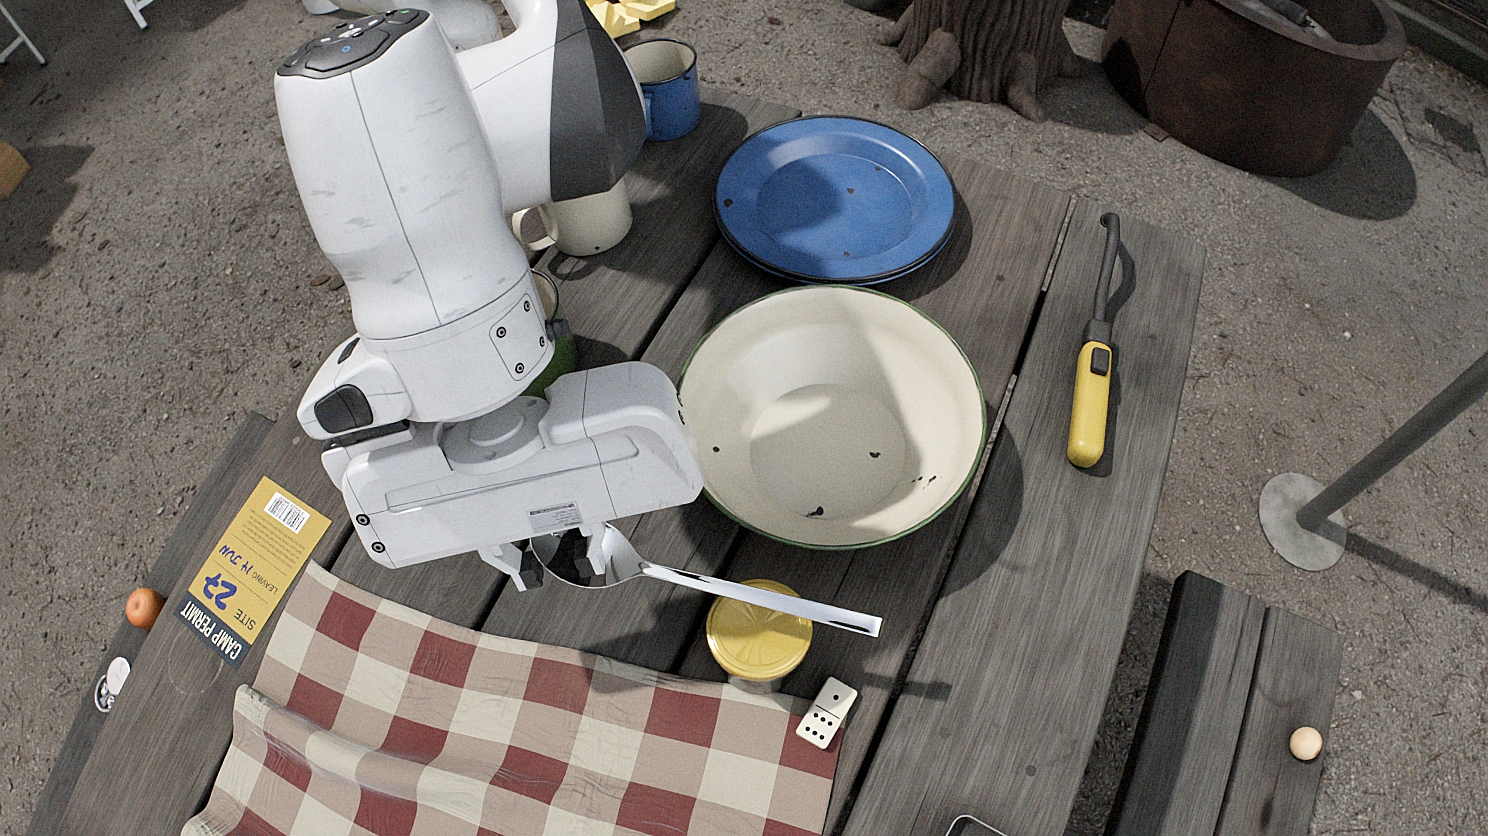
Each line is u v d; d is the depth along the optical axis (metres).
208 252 1.732
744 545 0.597
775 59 1.967
